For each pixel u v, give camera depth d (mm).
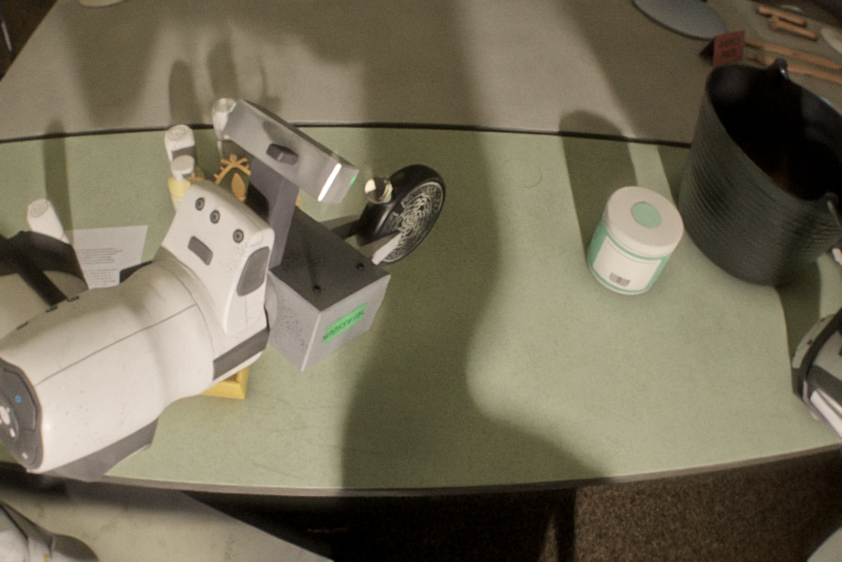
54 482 775
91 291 331
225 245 355
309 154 357
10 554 405
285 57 1136
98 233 856
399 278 854
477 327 819
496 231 918
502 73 1156
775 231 774
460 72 1145
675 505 1433
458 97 1097
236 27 1195
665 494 1450
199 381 364
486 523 1387
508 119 1073
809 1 2320
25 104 1027
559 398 768
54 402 277
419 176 541
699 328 847
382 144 1007
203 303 359
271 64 1120
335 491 681
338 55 1149
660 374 798
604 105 1131
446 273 866
